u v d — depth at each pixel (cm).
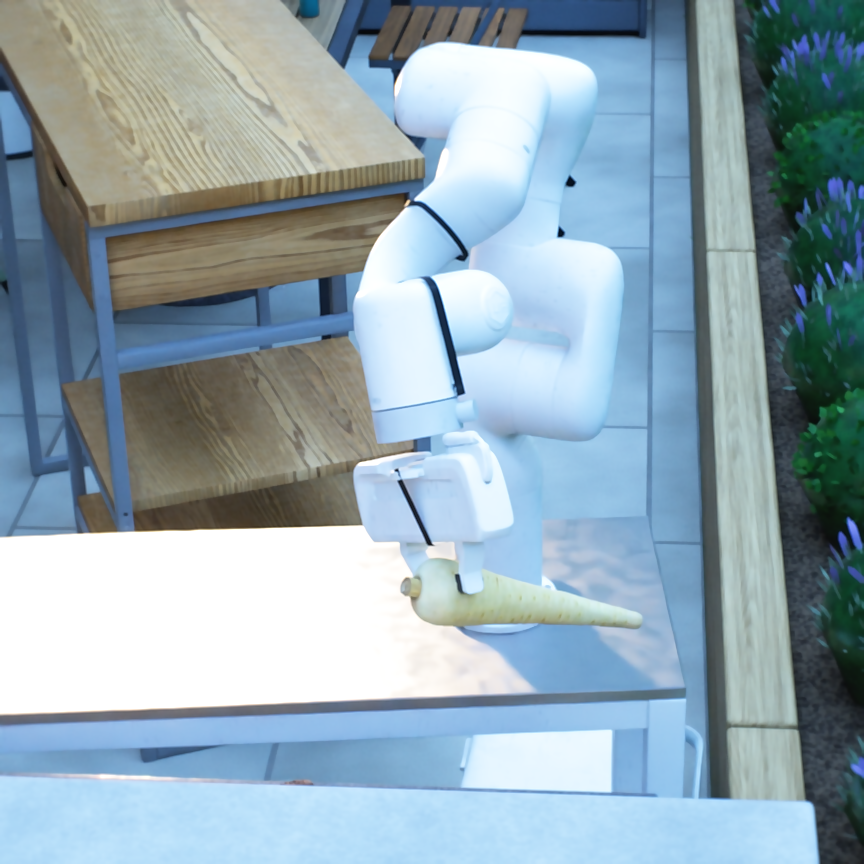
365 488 203.3
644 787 241.0
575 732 318.5
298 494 395.1
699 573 417.8
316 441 366.1
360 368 388.5
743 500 361.8
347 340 398.0
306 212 338.4
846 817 298.3
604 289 228.0
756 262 443.0
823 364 379.3
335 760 370.1
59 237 353.3
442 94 214.4
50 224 361.7
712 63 542.1
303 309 520.0
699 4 581.3
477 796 135.8
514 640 241.4
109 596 250.5
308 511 390.0
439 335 195.0
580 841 131.9
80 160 337.8
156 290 336.0
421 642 241.4
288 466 359.1
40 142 354.9
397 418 193.9
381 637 242.4
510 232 230.3
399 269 209.1
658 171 588.6
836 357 377.7
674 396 479.1
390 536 201.5
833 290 387.8
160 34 387.7
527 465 236.7
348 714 233.5
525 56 226.0
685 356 495.3
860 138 449.7
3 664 239.3
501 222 211.3
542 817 133.9
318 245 341.5
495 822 133.6
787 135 462.5
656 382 484.8
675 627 402.3
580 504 440.5
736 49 550.9
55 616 247.2
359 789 136.6
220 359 392.5
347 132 345.7
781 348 394.3
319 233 340.6
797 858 130.2
